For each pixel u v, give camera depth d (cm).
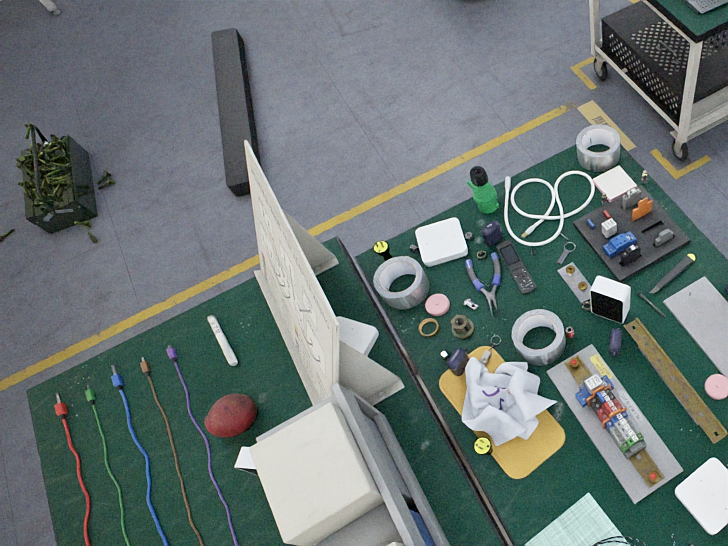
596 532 92.3
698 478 93.7
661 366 103.3
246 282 116.9
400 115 246.5
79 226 226.1
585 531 92.4
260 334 111.3
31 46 277.5
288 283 95.6
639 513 93.5
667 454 96.8
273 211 89.2
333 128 244.6
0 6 293.0
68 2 292.2
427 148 237.3
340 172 233.3
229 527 95.1
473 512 94.6
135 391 106.9
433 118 244.9
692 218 215.9
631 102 244.4
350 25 275.0
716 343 105.7
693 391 100.3
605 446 97.9
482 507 95.1
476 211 122.7
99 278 214.4
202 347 110.5
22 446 185.9
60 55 273.6
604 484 95.8
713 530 90.1
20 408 191.9
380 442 93.3
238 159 230.0
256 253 216.7
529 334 109.0
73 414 105.3
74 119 253.5
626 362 105.6
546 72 254.9
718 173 225.1
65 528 96.1
